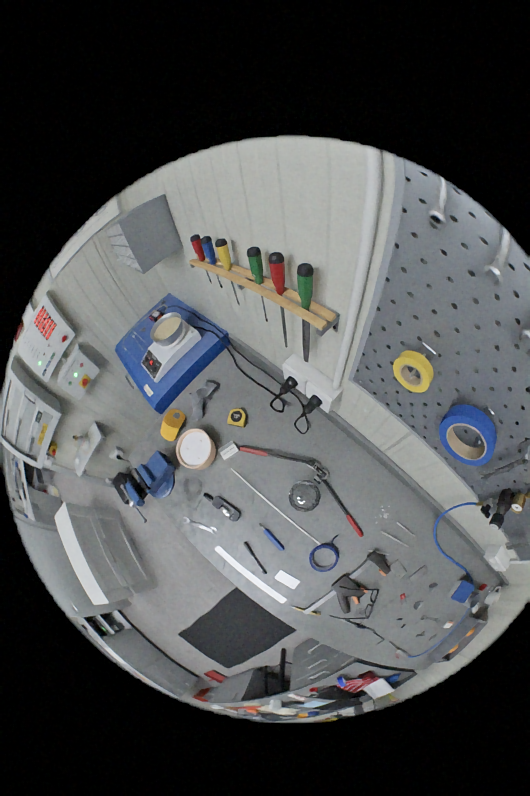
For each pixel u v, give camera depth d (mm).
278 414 925
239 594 1498
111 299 798
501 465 323
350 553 773
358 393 638
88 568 845
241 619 1430
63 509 959
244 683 871
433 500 748
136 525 1668
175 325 869
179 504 844
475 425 277
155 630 1327
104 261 559
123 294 848
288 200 239
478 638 336
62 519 935
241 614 1445
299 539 798
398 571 731
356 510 816
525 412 206
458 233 114
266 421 920
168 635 1323
